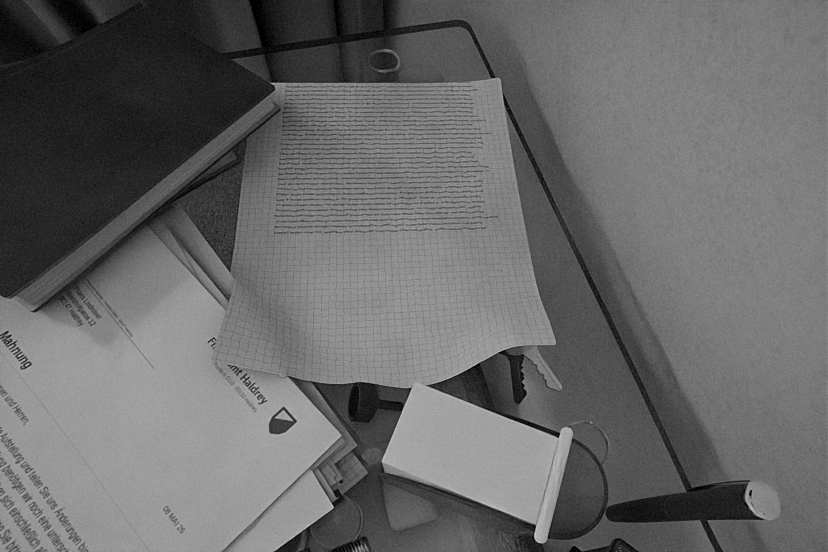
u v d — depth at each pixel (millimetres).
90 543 251
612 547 206
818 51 218
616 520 283
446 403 231
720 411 327
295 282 354
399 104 437
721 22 259
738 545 340
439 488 228
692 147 299
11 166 316
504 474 219
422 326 344
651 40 311
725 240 290
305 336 329
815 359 250
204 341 301
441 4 688
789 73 230
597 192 413
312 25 887
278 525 260
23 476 263
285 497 266
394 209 387
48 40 1025
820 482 267
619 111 360
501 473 219
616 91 358
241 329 301
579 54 392
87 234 297
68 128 332
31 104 339
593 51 373
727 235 288
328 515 580
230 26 918
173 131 336
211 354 298
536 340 302
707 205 298
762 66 242
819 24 217
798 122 231
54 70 355
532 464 221
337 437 281
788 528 296
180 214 350
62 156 322
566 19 398
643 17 313
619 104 358
